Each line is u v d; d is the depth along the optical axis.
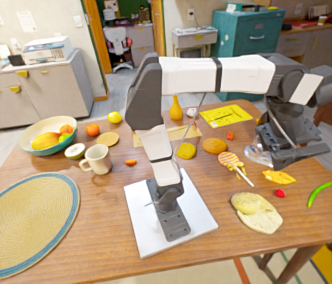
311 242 0.472
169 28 2.323
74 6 2.088
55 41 1.965
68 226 0.557
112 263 0.476
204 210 0.547
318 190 0.570
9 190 0.687
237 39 1.889
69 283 0.452
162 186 0.468
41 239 0.533
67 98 2.155
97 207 0.606
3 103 2.104
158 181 0.460
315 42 2.107
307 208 0.538
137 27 3.343
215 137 0.821
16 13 2.064
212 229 0.507
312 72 0.352
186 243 0.496
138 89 0.300
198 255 0.472
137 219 0.545
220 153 0.735
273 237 0.487
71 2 2.064
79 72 2.208
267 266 1.003
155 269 0.459
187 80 0.316
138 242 0.495
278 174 0.630
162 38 2.544
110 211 0.590
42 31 2.190
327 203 0.544
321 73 0.340
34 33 2.193
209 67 0.307
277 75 0.308
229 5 2.129
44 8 2.068
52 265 0.486
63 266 0.481
